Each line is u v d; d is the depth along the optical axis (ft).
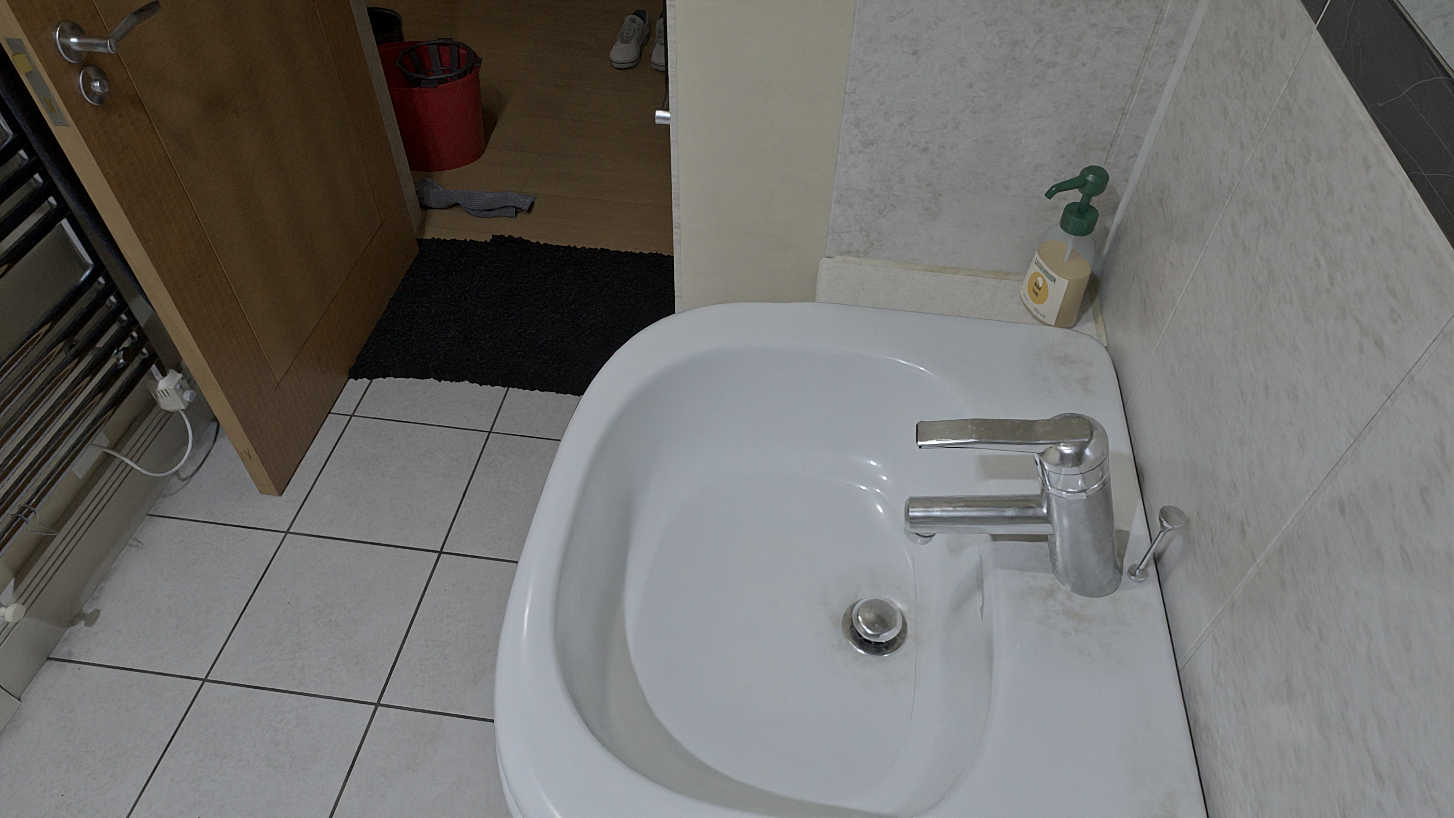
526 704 2.098
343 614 5.485
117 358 5.221
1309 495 1.765
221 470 6.185
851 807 2.347
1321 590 1.690
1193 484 2.275
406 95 7.924
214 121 4.979
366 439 6.388
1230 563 2.043
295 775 4.855
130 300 5.660
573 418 2.691
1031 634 2.239
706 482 3.036
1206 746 2.060
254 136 5.333
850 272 3.297
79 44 3.967
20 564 5.083
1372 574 1.550
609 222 8.082
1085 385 2.805
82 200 4.529
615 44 9.932
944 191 3.083
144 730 5.002
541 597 2.285
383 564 5.719
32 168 4.504
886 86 2.846
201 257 4.996
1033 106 2.829
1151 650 2.218
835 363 2.935
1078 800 1.979
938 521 2.248
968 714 2.302
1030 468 2.584
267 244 5.573
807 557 2.859
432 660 5.299
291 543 5.809
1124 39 2.650
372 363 6.779
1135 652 2.213
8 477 4.568
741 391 3.015
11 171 4.452
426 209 8.156
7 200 4.745
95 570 5.552
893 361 2.885
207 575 5.647
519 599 2.279
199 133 4.872
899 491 3.008
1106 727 2.088
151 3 4.205
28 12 3.790
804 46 2.813
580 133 9.026
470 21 10.539
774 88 2.924
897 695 2.563
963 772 2.080
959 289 3.245
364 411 6.560
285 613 5.483
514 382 6.697
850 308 3.021
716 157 3.133
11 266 4.448
